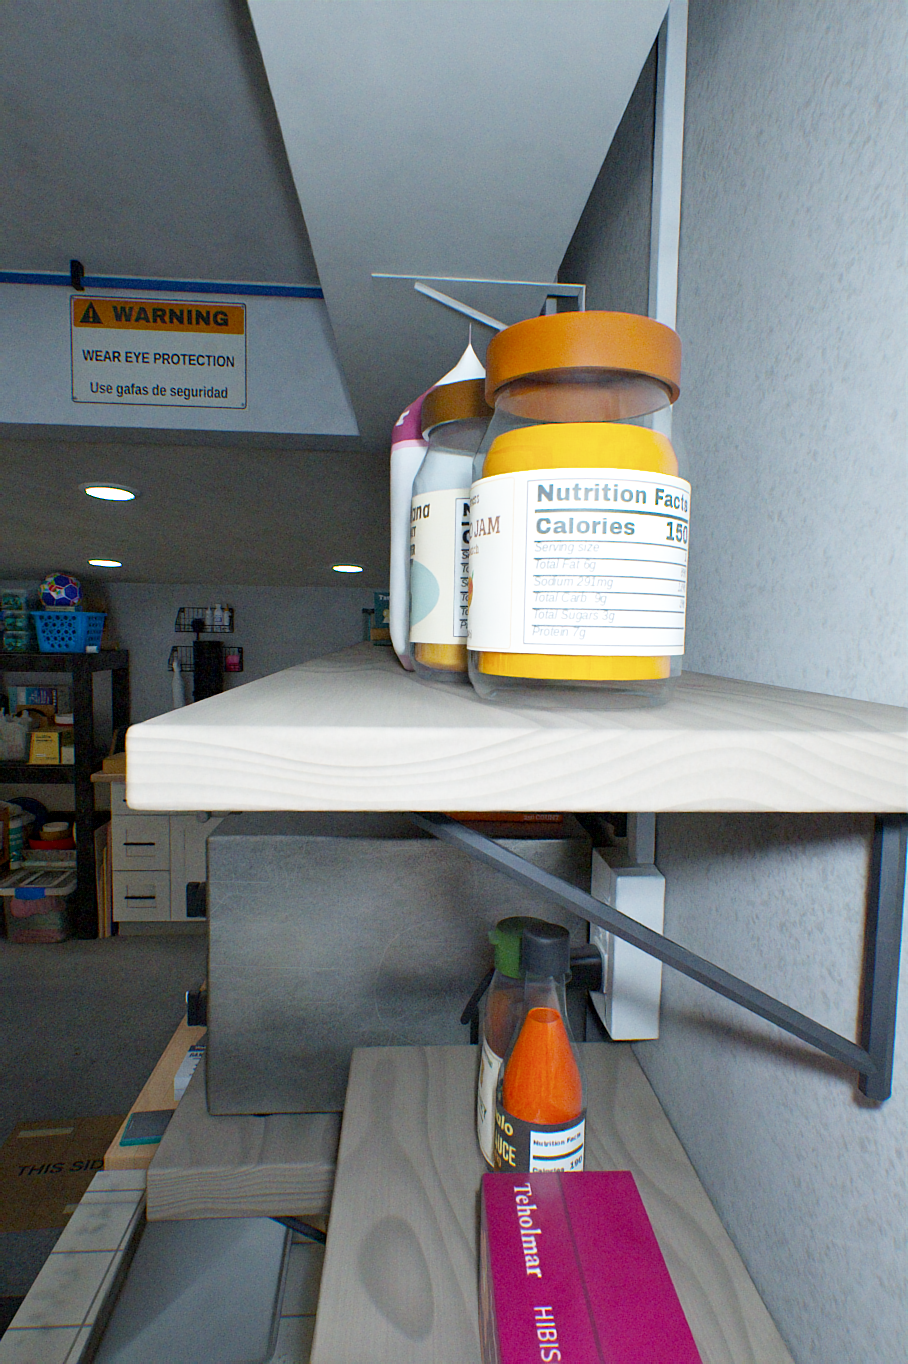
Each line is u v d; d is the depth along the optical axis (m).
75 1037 3.179
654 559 0.228
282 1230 1.036
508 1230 0.317
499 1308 0.281
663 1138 0.489
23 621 4.011
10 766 4.045
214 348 1.564
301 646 4.677
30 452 2.143
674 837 0.514
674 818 0.514
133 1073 2.935
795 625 0.357
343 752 0.190
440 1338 0.349
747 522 0.409
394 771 0.192
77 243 1.416
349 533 3.140
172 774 0.188
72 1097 2.781
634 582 0.225
